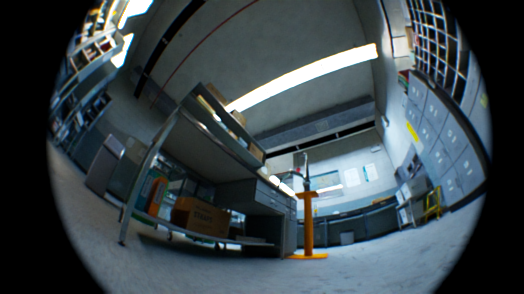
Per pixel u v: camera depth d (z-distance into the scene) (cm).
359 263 55.8
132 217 98.5
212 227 90.9
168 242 77.4
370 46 167.5
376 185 292.6
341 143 438.4
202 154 107.3
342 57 198.4
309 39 227.6
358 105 301.2
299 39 230.7
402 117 188.4
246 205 128.8
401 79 120.6
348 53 192.2
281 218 162.3
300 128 376.7
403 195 163.2
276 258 127.0
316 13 180.4
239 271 57.7
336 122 349.0
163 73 287.5
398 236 105.7
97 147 152.1
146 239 52.3
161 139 60.5
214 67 288.5
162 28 187.1
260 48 253.2
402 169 225.5
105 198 83.3
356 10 151.9
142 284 9.8
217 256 91.0
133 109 273.2
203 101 144.1
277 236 148.2
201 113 150.6
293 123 394.2
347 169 373.9
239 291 29.3
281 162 583.6
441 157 66.5
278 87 264.1
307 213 170.9
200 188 142.5
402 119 190.6
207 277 36.2
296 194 190.2
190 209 81.3
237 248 201.6
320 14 180.4
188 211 81.1
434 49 41.2
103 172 79.3
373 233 223.5
